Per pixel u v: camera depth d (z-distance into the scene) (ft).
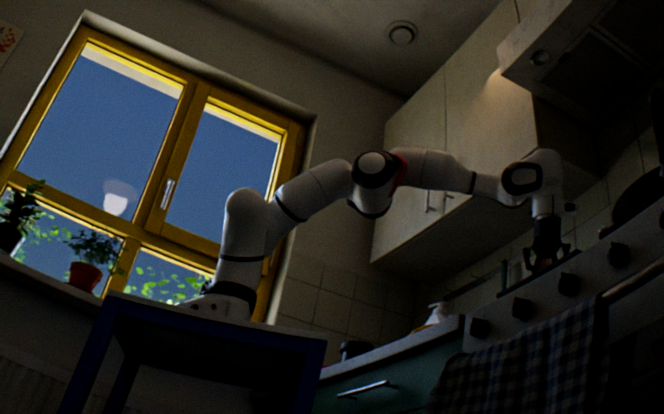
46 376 4.909
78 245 6.126
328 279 6.740
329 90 8.824
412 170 4.630
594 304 1.933
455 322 3.243
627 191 2.426
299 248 6.959
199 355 4.318
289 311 6.340
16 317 5.522
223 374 4.364
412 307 6.733
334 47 8.960
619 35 4.125
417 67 8.689
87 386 3.368
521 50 4.699
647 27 3.948
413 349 3.551
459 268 6.175
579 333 1.931
